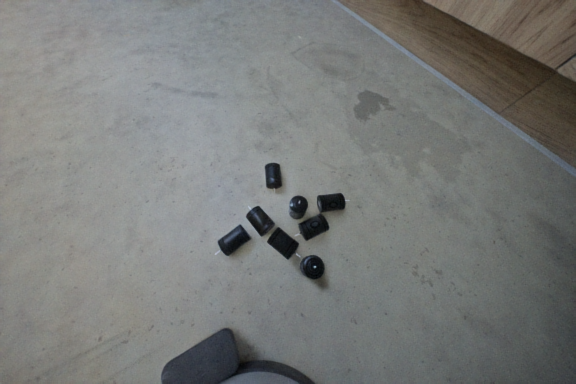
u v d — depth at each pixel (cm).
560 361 26.7
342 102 51.7
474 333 28.1
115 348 26.4
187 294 29.7
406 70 59.4
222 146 43.7
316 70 58.4
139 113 48.1
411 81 56.8
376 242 34.1
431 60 57.8
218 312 28.6
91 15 72.2
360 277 31.3
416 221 36.1
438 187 39.7
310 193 38.4
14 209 35.6
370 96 53.1
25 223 34.4
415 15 56.9
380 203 37.7
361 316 28.8
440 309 29.4
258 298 29.6
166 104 49.9
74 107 48.7
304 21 73.5
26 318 27.8
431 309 29.4
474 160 43.2
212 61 59.6
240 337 27.3
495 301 30.1
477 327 28.4
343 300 29.7
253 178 39.8
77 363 25.6
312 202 37.5
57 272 30.7
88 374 25.1
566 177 41.5
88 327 27.5
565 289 31.1
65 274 30.6
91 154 41.9
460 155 43.8
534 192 39.6
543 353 27.1
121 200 36.9
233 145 43.9
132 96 51.1
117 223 34.7
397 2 59.9
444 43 53.3
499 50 44.4
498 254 33.5
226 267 31.6
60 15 71.7
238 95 52.2
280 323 28.2
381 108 50.9
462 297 30.2
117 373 25.2
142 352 26.3
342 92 53.7
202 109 49.3
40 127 45.3
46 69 55.9
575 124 39.0
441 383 25.4
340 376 25.5
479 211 37.3
